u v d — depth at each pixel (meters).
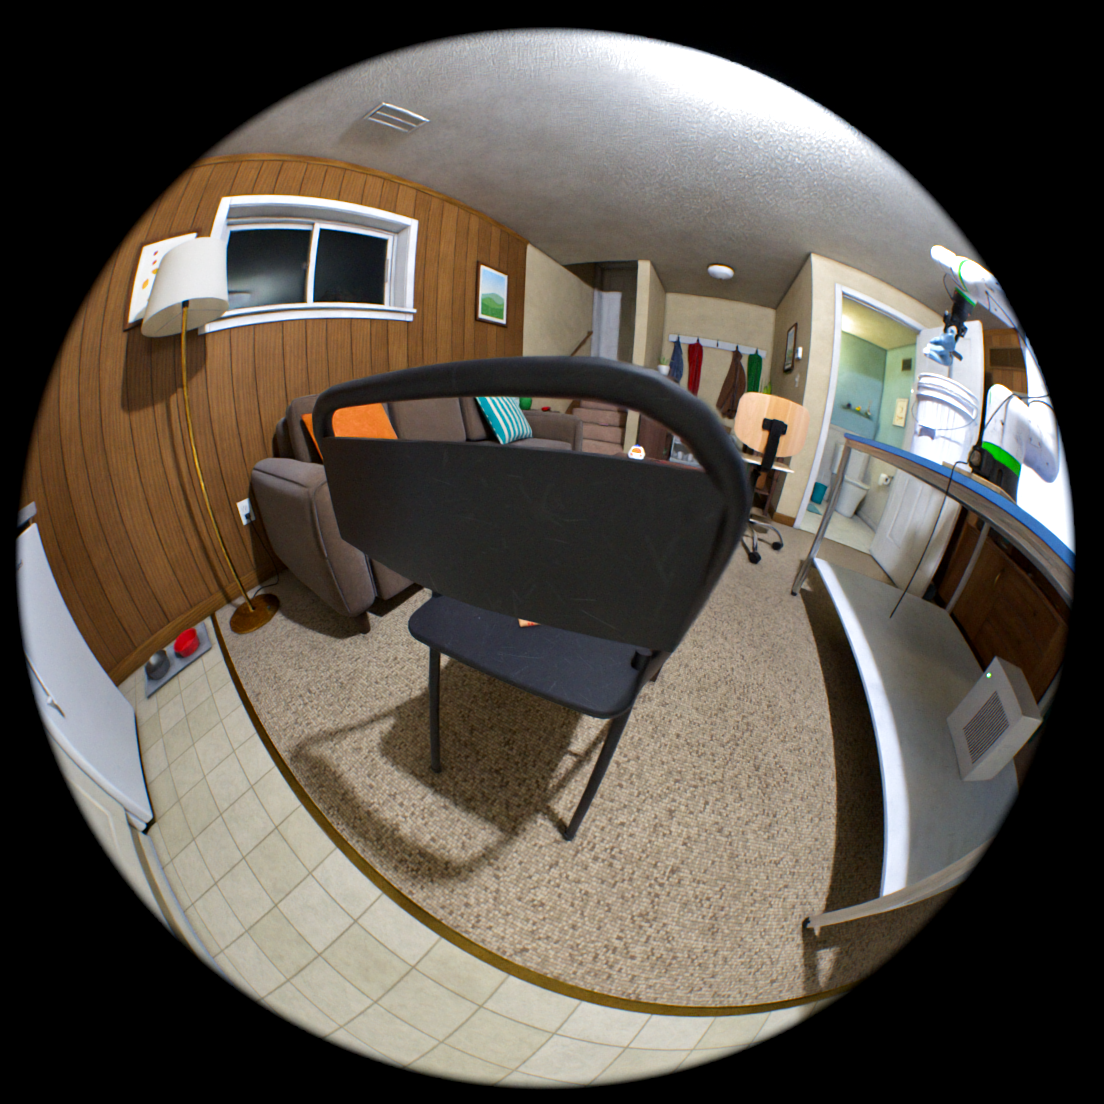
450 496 0.188
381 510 0.232
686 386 3.460
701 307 2.834
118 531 0.417
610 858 0.449
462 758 0.653
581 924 0.319
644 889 0.377
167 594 0.694
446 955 0.233
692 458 3.623
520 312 2.310
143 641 0.557
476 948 0.258
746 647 0.990
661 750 0.680
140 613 0.550
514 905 0.356
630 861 0.439
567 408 3.716
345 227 0.845
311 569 0.820
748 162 0.417
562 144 0.627
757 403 1.267
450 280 1.559
